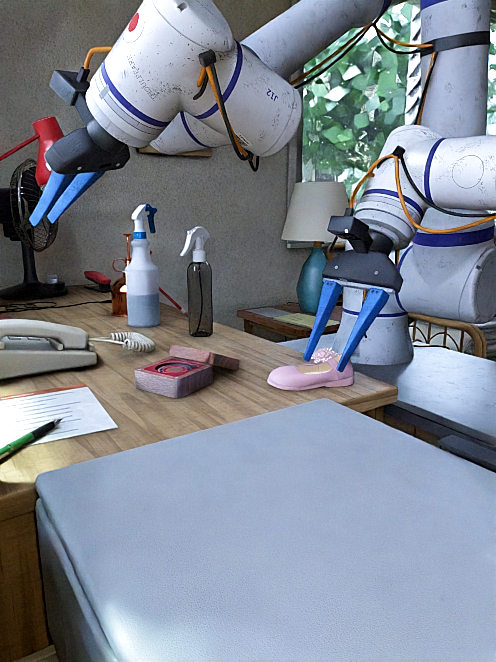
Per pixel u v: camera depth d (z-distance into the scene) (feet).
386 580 1.015
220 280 6.932
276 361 2.849
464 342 6.419
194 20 1.686
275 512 1.245
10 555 1.595
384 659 0.837
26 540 1.614
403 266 3.592
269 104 2.045
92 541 1.137
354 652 0.850
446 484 1.370
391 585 1.002
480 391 3.311
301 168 7.355
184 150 2.502
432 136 2.466
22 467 1.677
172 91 1.867
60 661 1.428
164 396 2.315
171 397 2.303
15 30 5.043
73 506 1.271
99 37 5.480
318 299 6.737
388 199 2.429
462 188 2.271
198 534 1.161
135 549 1.110
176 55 1.756
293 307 7.237
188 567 1.053
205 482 1.382
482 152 2.189
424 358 4.049
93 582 1.016
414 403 3.107
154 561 1.071
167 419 2.060
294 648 0.858
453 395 3.240
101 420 2.042
